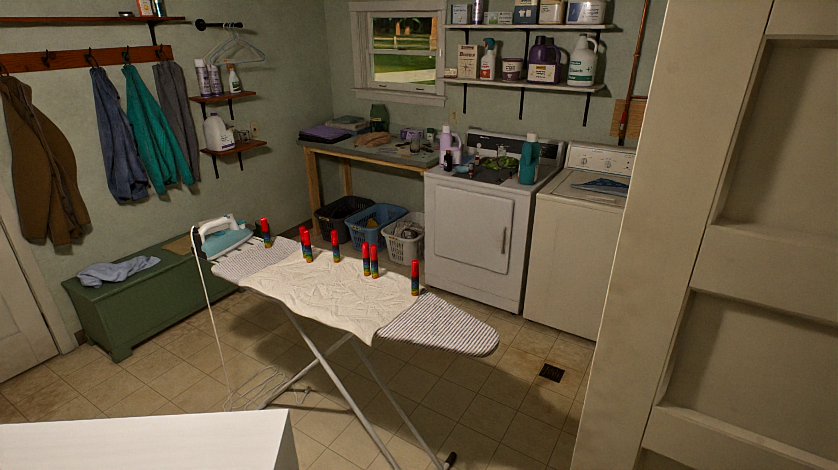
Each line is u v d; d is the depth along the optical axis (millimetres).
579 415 2295
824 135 521
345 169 4331
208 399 2408
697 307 669
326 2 3836
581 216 2516
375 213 4448
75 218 2536
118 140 2583
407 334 1478
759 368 655
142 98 2685
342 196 4612
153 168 2765
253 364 2649
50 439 1130
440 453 2101
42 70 2335
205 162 3253
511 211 2719
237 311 3129
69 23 2401
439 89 3554
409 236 3694
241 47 3288
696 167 591
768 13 498
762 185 570
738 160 574
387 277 1797
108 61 2577
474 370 2592
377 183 4292
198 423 1172
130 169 2682
